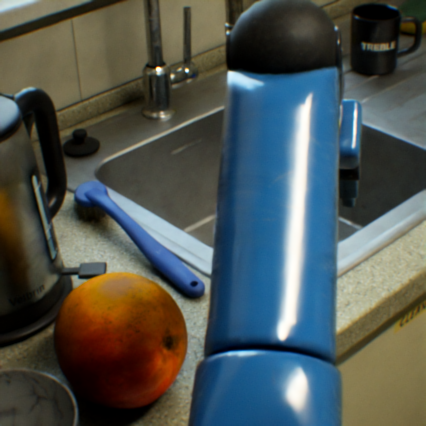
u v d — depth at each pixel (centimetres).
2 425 81.1
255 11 57.7
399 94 140.6
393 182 131.5
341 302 97.2
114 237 109.3
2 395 81.2
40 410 81.0
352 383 104.8
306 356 47.1
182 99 140.2
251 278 49.5
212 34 148.2
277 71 56.8
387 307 98.7
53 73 129.1
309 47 56.4
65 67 130.2
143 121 134.4
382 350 106.8
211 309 51.0
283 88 54.6
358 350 102.6
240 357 46.8
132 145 128.2
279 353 46.7
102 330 78.5
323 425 45.1
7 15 118.0
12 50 122.8
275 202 51.1
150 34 128.8
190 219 140.7
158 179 133.3
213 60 149.7
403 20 144.6
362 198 137.3
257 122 53.7
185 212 139.4
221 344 48.9
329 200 52.8
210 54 148.7
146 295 81.2
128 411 84.7
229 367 46.6
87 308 80.3
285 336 47.8
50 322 94.7
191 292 98.3
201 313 96.6
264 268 49.5
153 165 131.7
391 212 111.3
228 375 46.4
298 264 49.7
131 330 78.5
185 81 135.8
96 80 135.1
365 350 103.8
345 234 138.3
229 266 50.6
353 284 99.8
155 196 134.0
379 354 106.7
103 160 125.0
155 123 133.7
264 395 45.4
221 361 47.3
